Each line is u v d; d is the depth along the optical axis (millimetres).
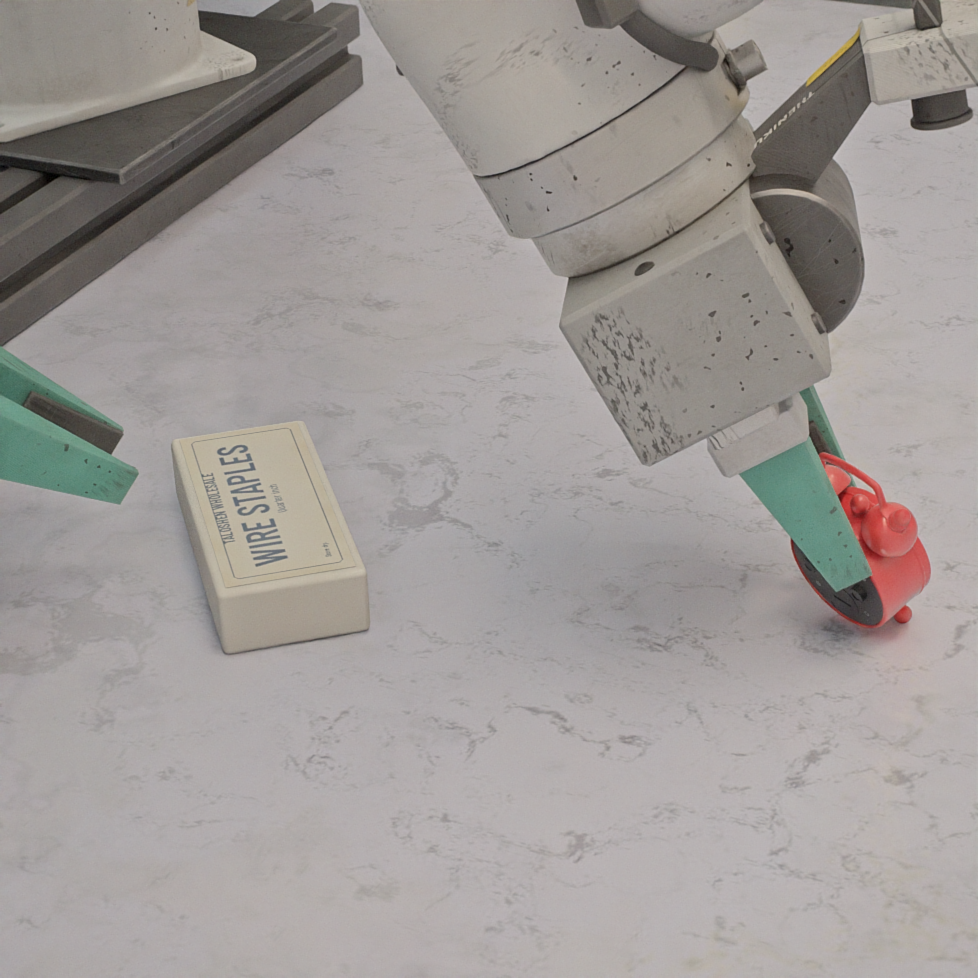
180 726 663
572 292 628
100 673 687
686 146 611
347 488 777
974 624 695
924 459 782
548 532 749
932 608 704
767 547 737
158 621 711
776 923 583
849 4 1186
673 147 610
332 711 667
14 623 712
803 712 660
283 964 575
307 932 585
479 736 654
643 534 746
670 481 774
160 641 701
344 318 889
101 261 926
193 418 823
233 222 972
